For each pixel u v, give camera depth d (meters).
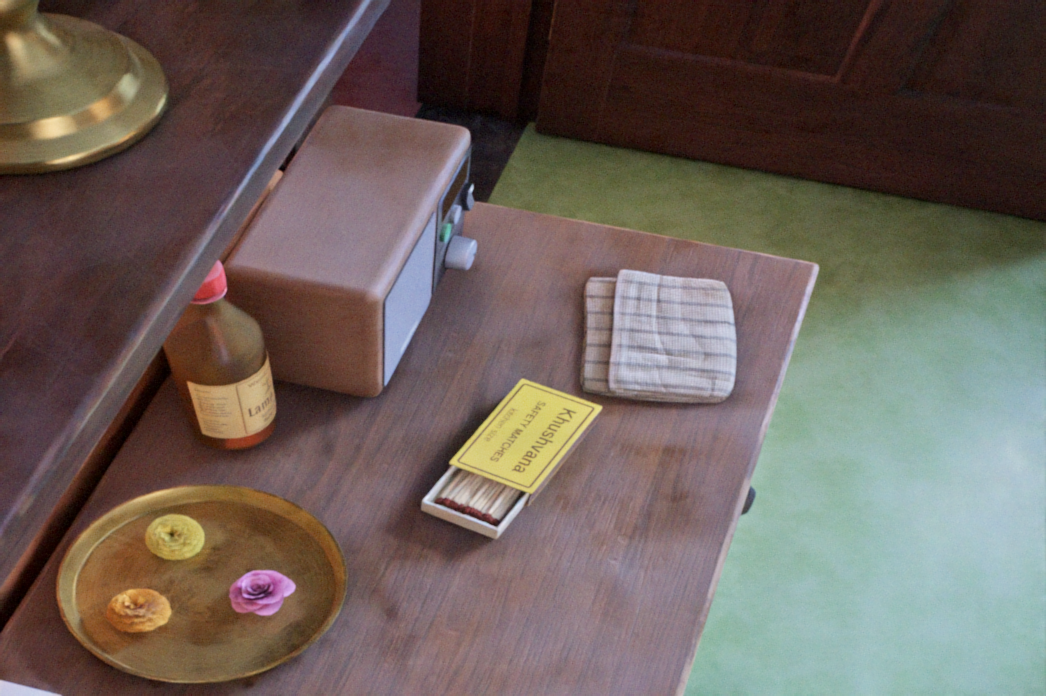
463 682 0.766
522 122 2.116
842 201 2.016
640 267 0.947
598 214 2.001
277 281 0.761
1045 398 1.805
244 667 0.771
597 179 2.043
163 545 0.797
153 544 0.801
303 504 0.835
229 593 0.799
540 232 0.967
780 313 0.923
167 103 0.443
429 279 0.871
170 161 0.431
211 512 0.831
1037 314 1.889
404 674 0.769
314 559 0.812
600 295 0.925
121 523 0.825
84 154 0.424
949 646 1.596
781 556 1.667
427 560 0.813
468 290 0.935
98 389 0.380
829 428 1.777
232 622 0.788
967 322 1.881
